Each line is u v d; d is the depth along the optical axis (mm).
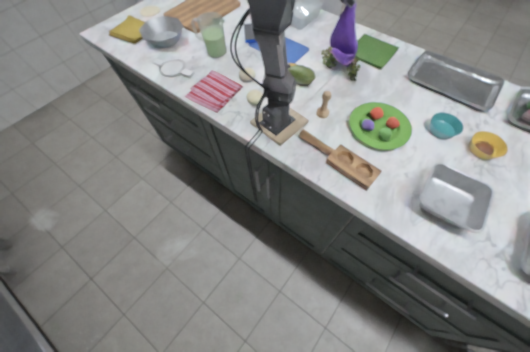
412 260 732
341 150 702
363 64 924
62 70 1919
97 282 1338
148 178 1644
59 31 1781
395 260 786
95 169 1675
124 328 1237
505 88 866
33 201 1561
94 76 2114
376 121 788
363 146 744
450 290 723
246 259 1401
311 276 1360
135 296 1306
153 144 1777
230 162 1117
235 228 1486
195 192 1598
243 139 765
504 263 584
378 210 646
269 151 733
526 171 705
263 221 1508
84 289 1321
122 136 1810
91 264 1382
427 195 666
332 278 1355
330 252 1155
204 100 827
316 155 727
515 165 715
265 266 1384
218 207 1549
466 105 827
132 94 1270
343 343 1212
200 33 1010
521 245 605
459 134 729
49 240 1445
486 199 619
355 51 819
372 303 1297
